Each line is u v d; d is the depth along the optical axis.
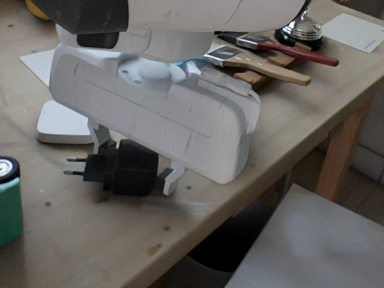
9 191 0.365
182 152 0.415
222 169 0.401
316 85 0.696
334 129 0.737
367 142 1.691
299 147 0.570
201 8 0.263
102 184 0.463
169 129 0.415
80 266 0.381
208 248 1.229
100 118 0.447
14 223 0.385
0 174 0.375
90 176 0.441
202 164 0.409
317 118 0.619
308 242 0.482
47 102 0.548
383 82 0.774
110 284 0.370
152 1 0.248
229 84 0.392
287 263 0.456
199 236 0.445
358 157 1.717
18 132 0.515
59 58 0.443
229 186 0.485
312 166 1.722
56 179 0.461
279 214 0.511
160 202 0.453
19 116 0.540
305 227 0.500
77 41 0.360
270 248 0.469
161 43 0.370
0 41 0.686
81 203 0.439
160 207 0.447
